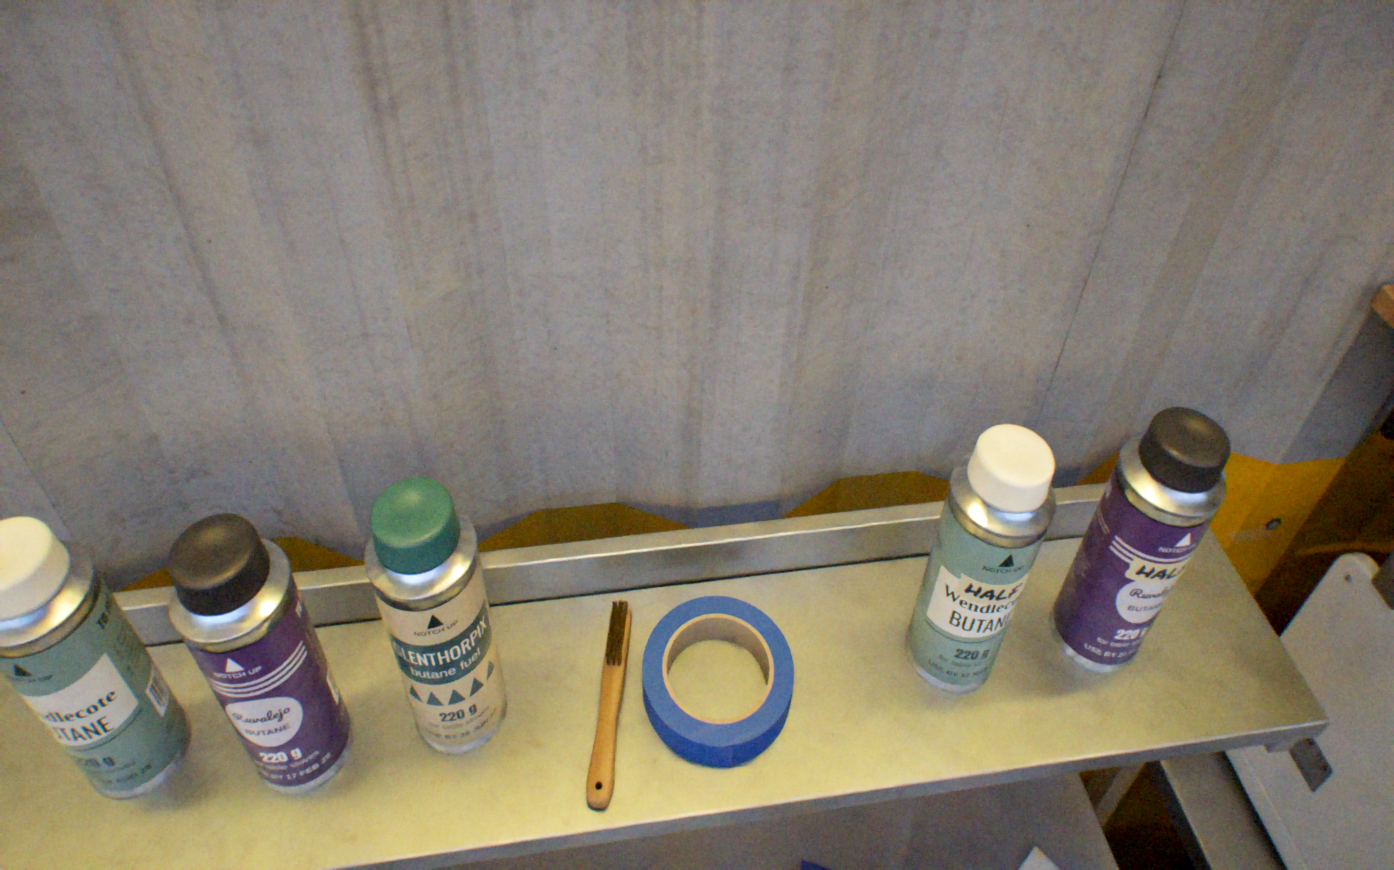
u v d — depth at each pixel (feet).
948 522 1.992
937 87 1.988
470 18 1.750
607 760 2.086
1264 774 3.169
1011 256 2.248
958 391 2.542
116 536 2.348
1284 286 2.492
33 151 1.790
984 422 2.574
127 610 2.204
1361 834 2.779
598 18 1.784
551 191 2.008
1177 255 2.264
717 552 2.394
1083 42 1.908
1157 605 2.141
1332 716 2.855
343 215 1.841
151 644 2.295
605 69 1.845
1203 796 3.297
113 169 1.836
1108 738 2.188
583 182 2.006
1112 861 3.242
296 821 2.019
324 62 1.648
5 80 1.701
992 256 2.266
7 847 1.969
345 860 1.968
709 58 1.753
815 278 2.132
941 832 3.295
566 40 1.807
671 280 2.107
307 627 1.869
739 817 2.085
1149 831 4.859
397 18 1.665
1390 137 2.197
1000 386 2.484
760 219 1.991
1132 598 2.116
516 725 2.176
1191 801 3.284
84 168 1.826
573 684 2.249
